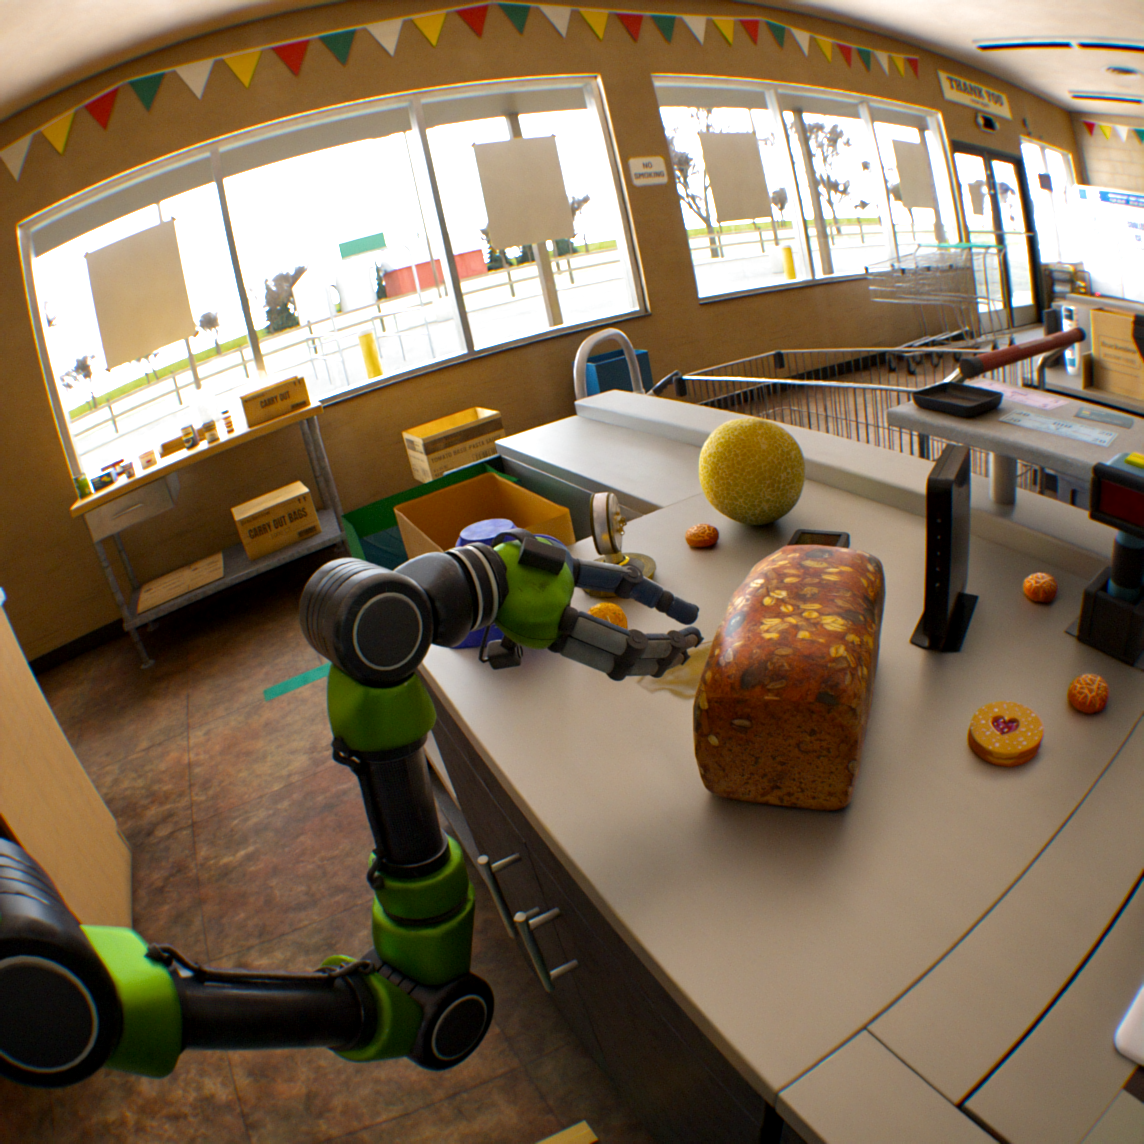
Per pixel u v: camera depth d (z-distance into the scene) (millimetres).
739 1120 399
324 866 1734
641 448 1396
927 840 449
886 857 448
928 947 370
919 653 646
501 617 510
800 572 585
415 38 3085
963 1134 243
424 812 501
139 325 3107
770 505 915
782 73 4169
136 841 1900
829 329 5111
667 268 4330
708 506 1071
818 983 374
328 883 1675
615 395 1706
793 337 4971
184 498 3455
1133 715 473
